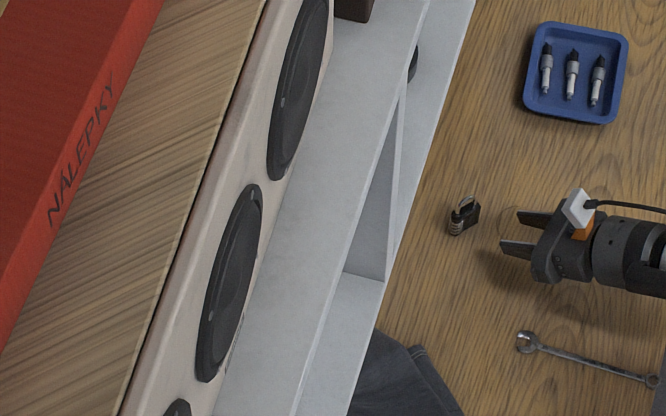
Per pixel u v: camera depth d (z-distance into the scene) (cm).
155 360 86.0
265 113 97.9
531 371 221.0
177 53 94.4
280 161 104.7
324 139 115.2
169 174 90.9
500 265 227.9
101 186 90.5
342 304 144.7
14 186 85.3
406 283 226.5
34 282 87.8
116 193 90.3
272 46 95.1
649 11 247.2
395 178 131.4
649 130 238.0
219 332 99.3
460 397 219.1
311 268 110.7
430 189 233.1
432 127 152.9
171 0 96.1
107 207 89.9
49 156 86.1
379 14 119.9
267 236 109.5
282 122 101.4
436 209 231.7
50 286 87.7
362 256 142.7
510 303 225.4
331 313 144.3
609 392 219.8
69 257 88.5
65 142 86.5
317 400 140.6
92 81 88.2
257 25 95.7
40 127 86.9
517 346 222.0
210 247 91.4
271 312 109.2
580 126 238.1
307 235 111.8
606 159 235.7
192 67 94.0
